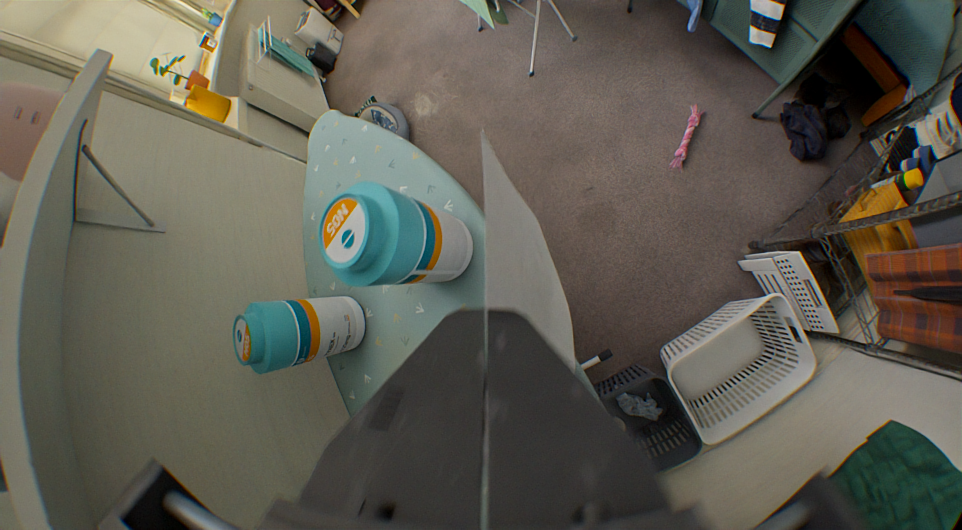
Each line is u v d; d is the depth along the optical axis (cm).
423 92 146.2
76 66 30.1
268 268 40.3
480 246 28.7
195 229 31.5
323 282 38.8
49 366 6.6
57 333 9.5
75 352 11.4
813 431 35.1
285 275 42.6
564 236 106.6
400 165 34.7
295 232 50.2
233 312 31.1
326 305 30.2
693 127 86.5
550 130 113.3
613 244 98.5
